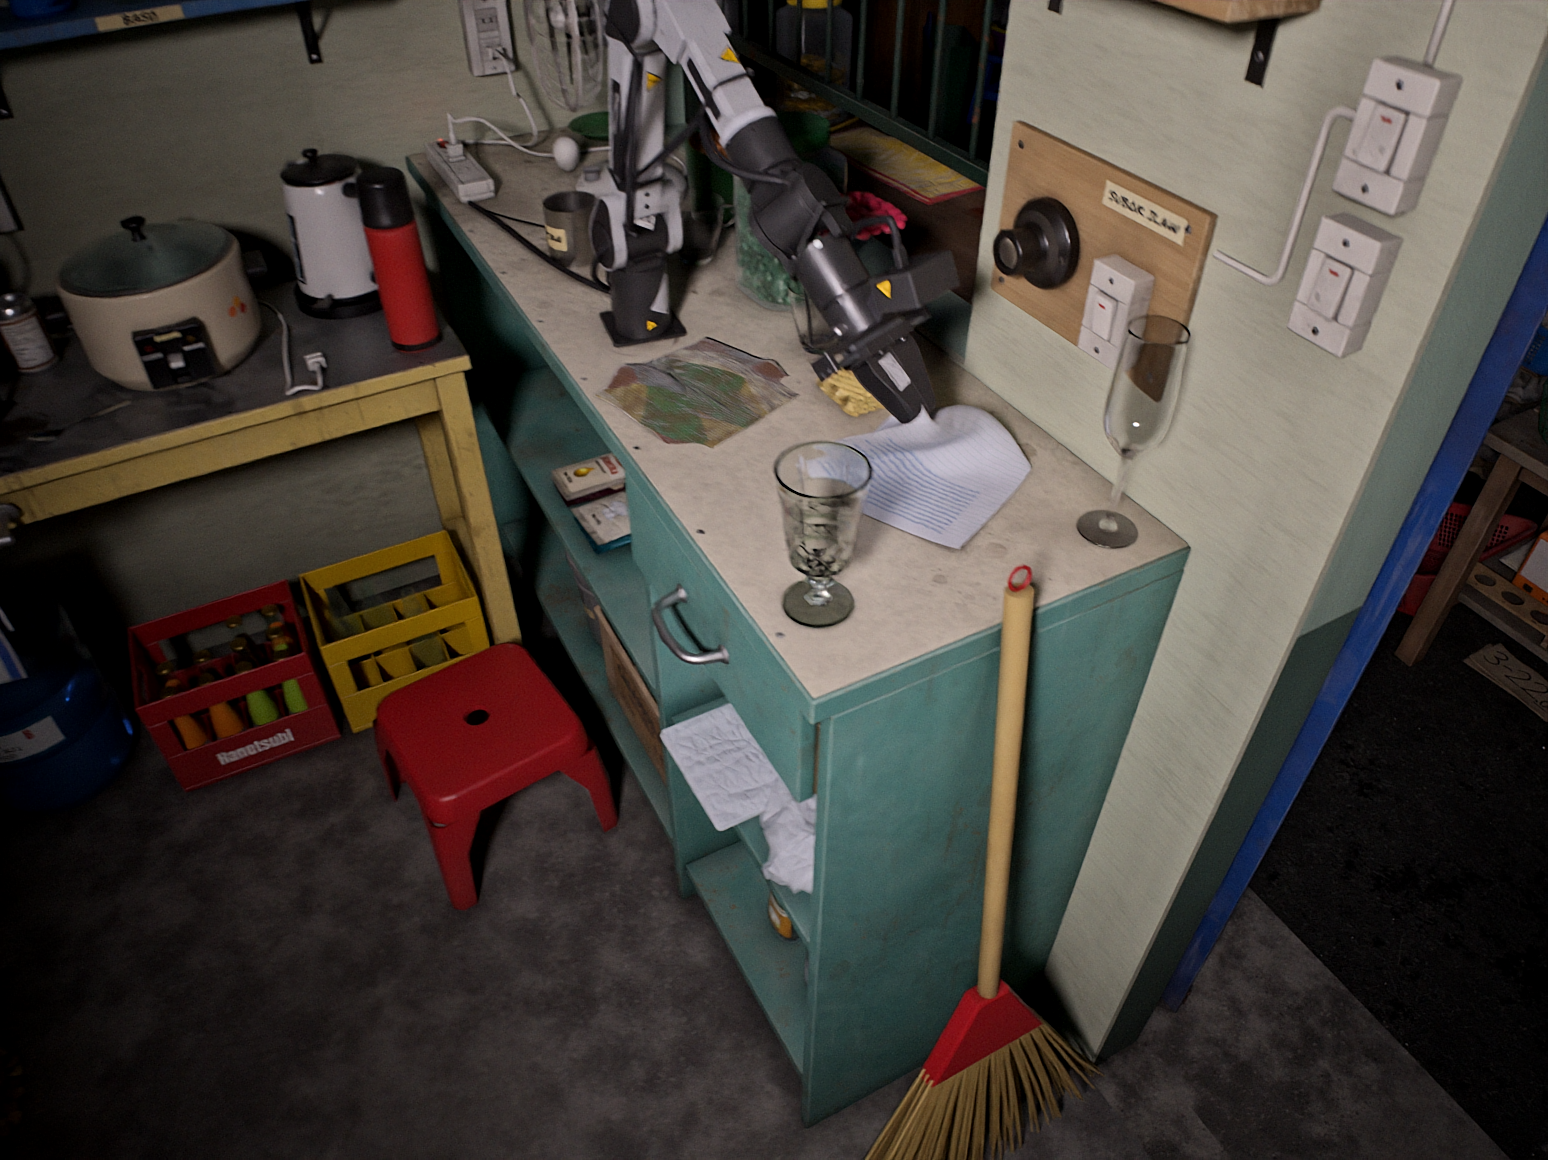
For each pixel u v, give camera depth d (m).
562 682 2.120
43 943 1.678
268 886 1.767
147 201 1.653
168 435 1.447
